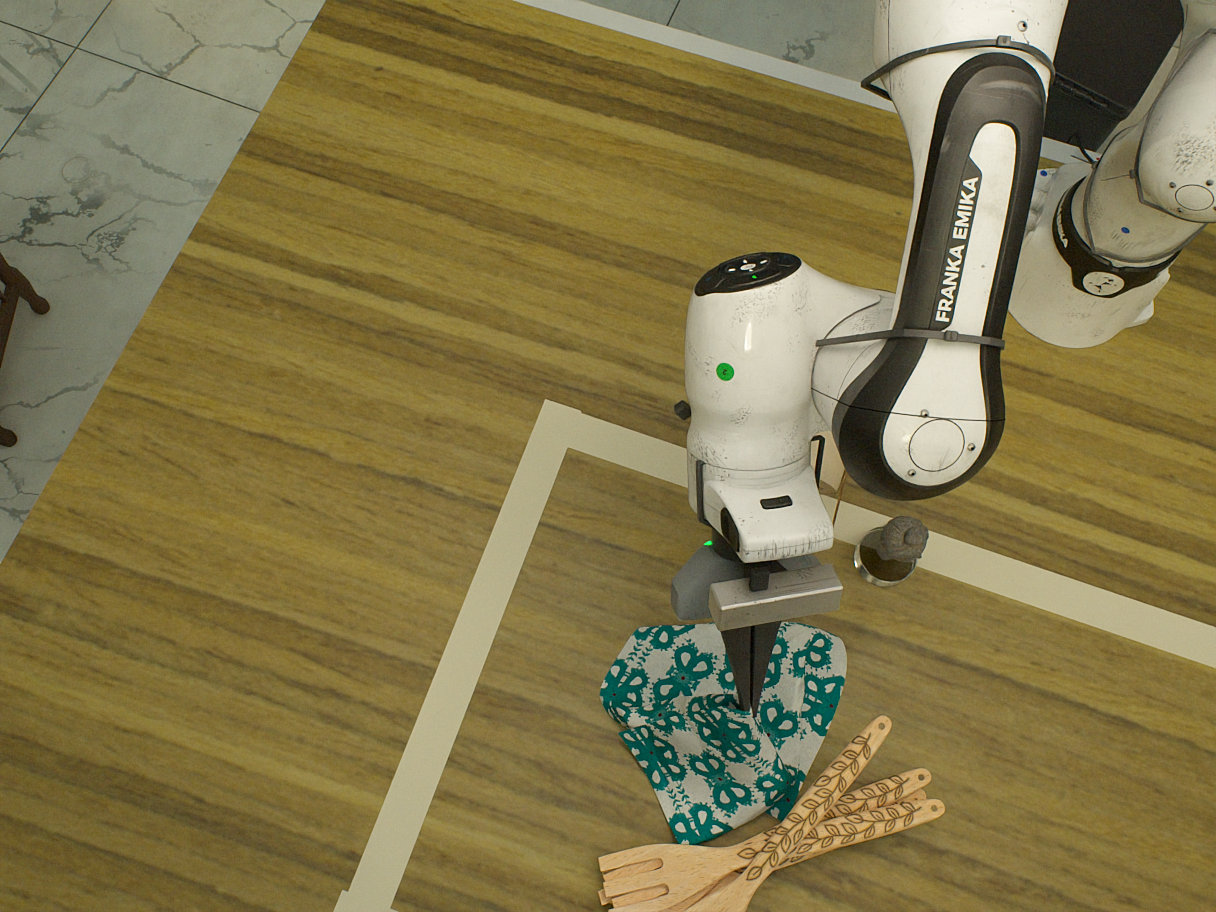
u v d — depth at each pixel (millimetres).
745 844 898
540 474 1045
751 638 810
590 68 1225
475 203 1156
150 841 917
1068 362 1101
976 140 562
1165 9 1951
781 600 714
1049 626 1001
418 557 1013
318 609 993
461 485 1040
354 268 1124
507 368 1086
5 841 915
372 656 978
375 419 1063
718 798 916
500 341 1097
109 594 994
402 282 1119
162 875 908
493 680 973
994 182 568
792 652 952
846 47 2344
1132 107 1871
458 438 1057
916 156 586
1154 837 934
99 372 2027
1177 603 1011
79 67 2285
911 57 582
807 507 693
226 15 2343
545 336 1100
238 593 997
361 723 957
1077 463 1061
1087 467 1059
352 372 1081
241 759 943
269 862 913
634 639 983
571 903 906
